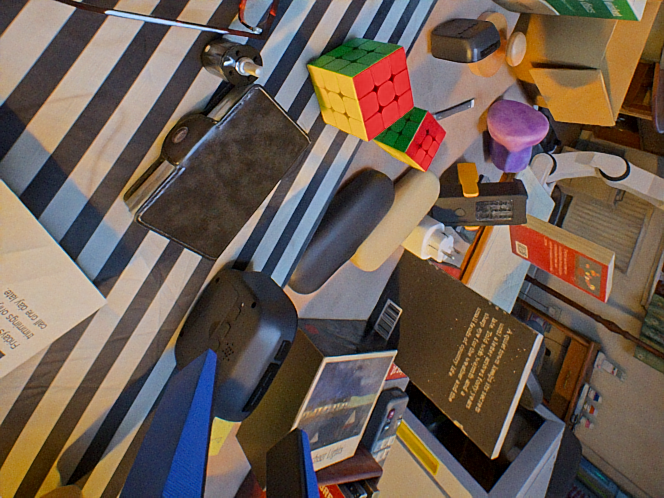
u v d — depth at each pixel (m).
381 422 0.585
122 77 0.217
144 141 0.233
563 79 0.600
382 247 0.462
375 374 0.463
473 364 0.446
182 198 0.227
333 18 0.314
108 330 0.242
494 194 0.539
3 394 0.211
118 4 0.208
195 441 0.069
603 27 0.569
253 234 0.303
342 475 0.468
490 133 0.621
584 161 2.075
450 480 0.837
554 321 2.686
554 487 1.823
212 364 0.085
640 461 2.431
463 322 0.474
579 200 3.244
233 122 0.240
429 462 0.879
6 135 0.188
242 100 0.241
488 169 0.707
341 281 0.480
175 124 0.244
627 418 2.549
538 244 0.798
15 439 0.219
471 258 0.778
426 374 0.466
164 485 0.059
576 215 3.196
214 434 0.389
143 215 0.213
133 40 0.217
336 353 0.405
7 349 0.198
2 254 0.188
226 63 0.220
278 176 0.273
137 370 0.261
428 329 0.490
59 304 0.209
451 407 0.436
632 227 2.950
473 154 0.653
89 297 0.219
